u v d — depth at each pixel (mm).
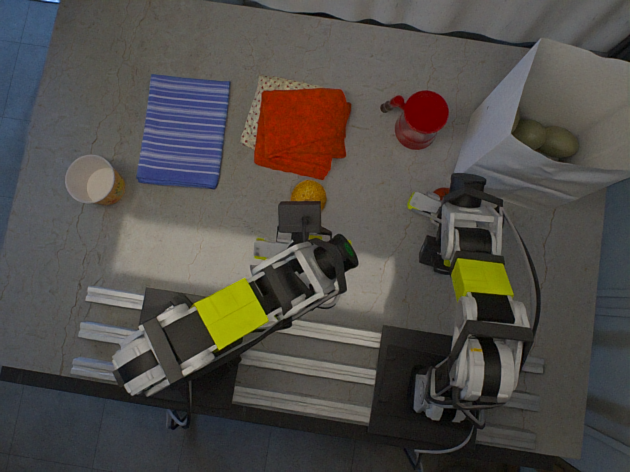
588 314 1044
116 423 1857
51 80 1104
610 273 1398
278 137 1021
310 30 1116
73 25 1118
